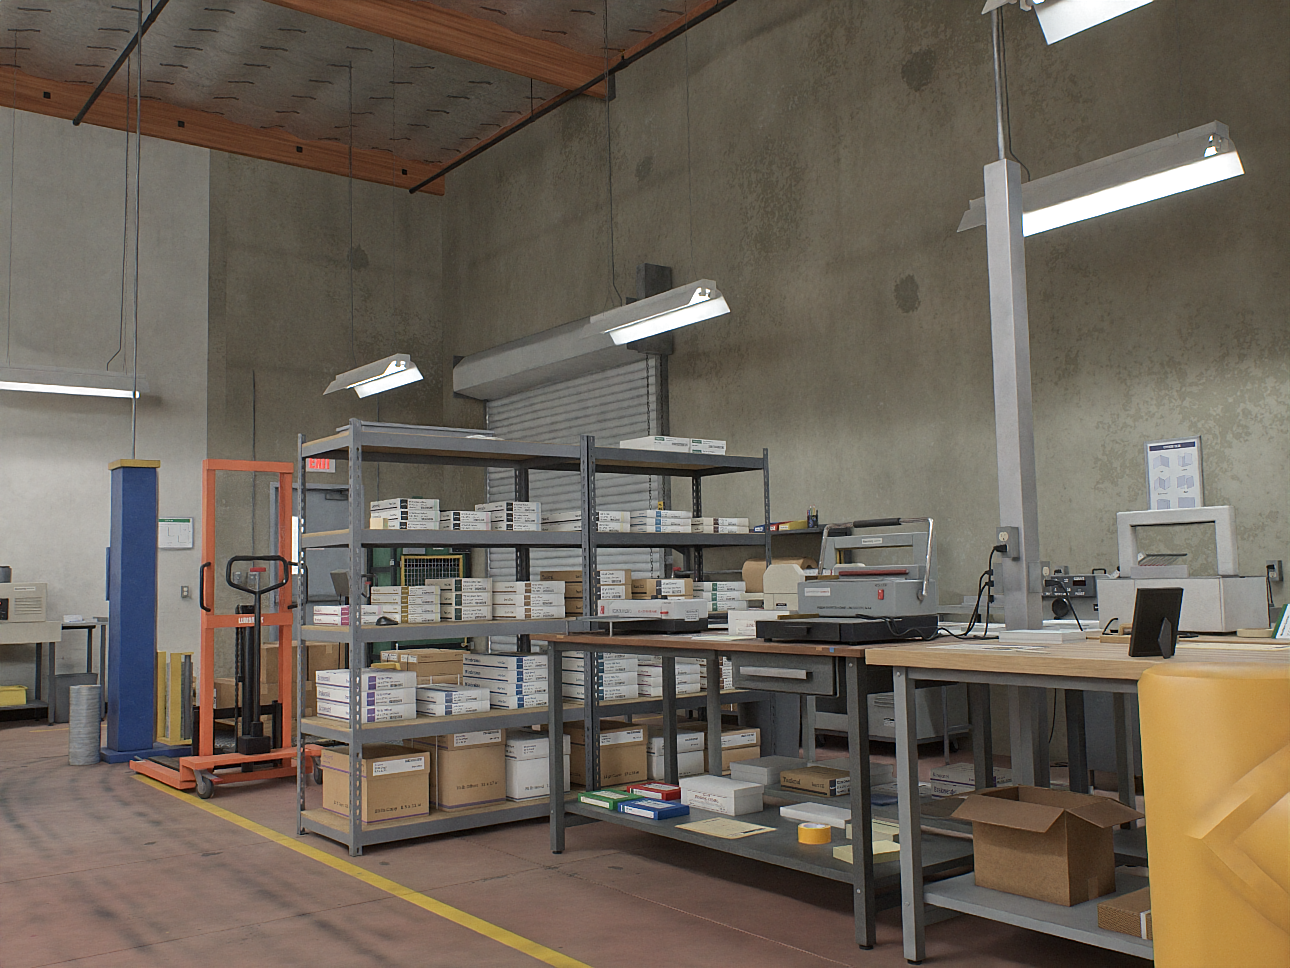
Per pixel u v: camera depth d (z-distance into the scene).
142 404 11.094
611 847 4.912
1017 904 3.239
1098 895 3.290
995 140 7.383
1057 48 7.053
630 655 5.943
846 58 8.414
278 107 11.437
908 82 7.955
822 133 8.578
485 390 11.770
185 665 7.779
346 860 4.775
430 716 5.304
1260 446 6.033
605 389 10.524
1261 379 6.040
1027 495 3.975
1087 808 3.261
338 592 7.376
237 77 10.771
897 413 7.933
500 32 9.934
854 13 8.368
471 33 9.755
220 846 5.080
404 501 5.438
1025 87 7.222
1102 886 3.305
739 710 6.674
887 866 3.691
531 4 9.550
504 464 6.130
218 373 11.557
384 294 12.728
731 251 9.326
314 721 5.208
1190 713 0.497
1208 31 6.323
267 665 8.073
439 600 5.511
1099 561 6.723
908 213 7.917
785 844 4.024
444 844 5.032
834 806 4.782
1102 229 6.779
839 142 8.441
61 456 10.627
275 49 10.275
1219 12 6.278
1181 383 6.376
